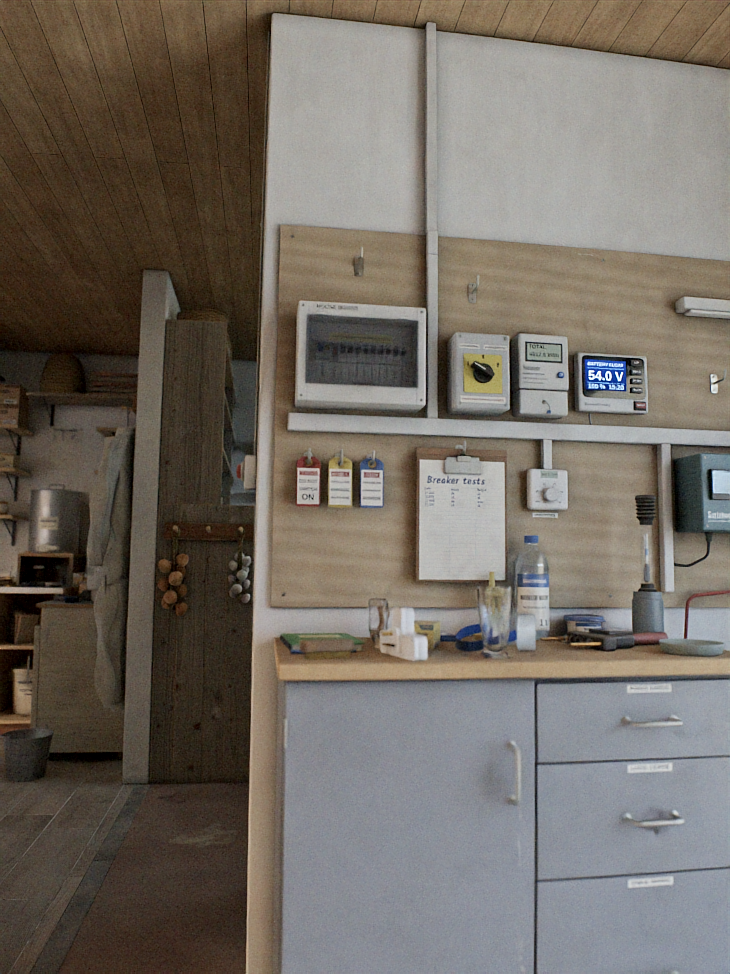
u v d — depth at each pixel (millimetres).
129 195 2814
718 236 1960
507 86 1914
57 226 3080
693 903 1333
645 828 1333
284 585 1698
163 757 3336
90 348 4898
